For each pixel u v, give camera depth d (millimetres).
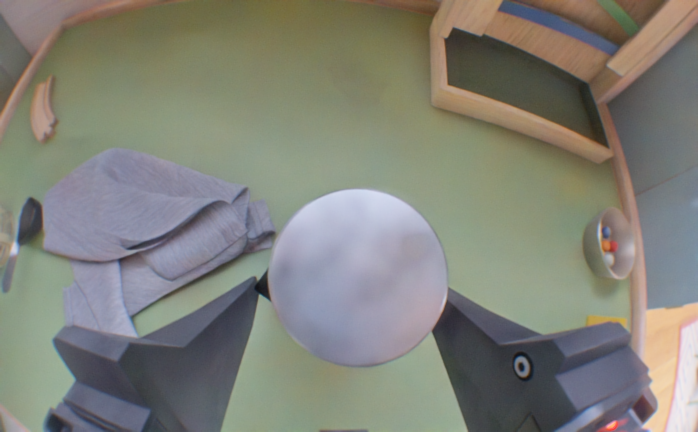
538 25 275
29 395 129
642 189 383
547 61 325
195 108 265
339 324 57
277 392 199
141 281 196
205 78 278
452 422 205
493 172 287
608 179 319
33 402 128
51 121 226
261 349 208
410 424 202
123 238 185
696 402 640
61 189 204
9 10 171
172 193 229
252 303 111
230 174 249
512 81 329
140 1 301
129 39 288
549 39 289
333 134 274
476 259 255
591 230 263
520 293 250
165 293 201
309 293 58
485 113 293
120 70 270
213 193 227
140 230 206
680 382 771
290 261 60
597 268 253
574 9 230
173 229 206
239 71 285
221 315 85
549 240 272
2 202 188
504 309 243
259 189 248
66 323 174
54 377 152
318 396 202
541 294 253
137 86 265
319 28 320
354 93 293
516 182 288
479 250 258
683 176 280
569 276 263
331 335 56
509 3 236
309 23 322
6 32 201
